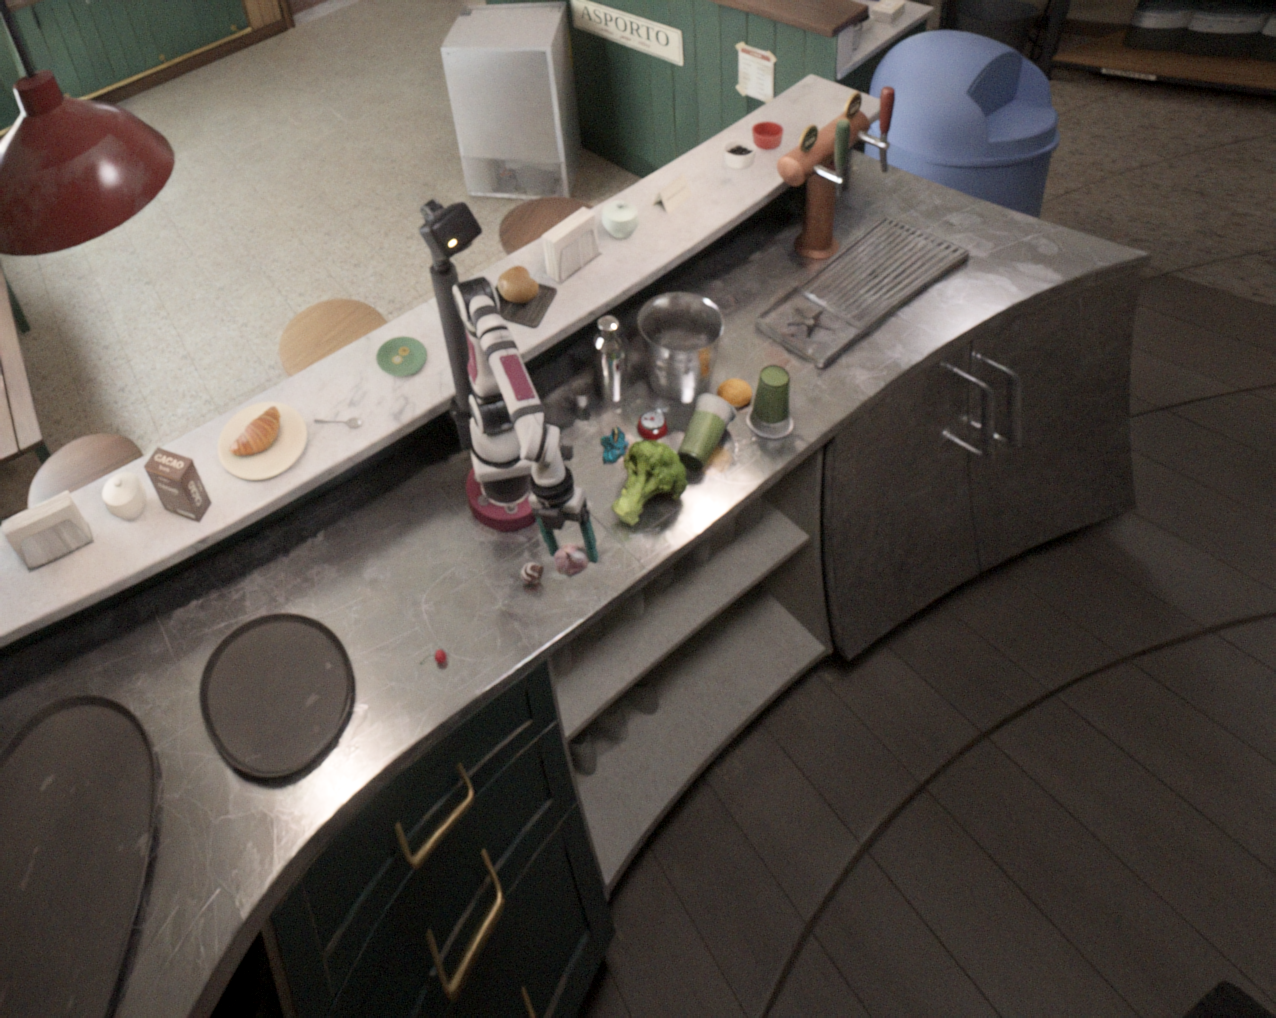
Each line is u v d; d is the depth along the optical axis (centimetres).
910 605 195.6
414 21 609.7
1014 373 174.8
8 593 154.9
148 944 123.0
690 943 175.3
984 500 195.8
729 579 174.2
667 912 177.1
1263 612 212.9
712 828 182.7
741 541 180.4
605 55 377.0
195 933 122.0
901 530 186.5
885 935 176.9
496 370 131.0
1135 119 336.6
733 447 162.6
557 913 160.4
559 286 194.4
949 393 177.5
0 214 107.2
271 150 495.4
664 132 359.7
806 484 172.2
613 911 177.5
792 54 281.2
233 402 328.5
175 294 398.1
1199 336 260.1
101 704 147.3
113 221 105.5
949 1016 173.7
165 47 615.8
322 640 150.3
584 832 159.9
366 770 128.7
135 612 165.5
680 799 185.2
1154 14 346.6
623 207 201.5
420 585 156.4
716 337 176.3
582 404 179.7
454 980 139.7
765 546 178.2
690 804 184.7
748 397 170.2
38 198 105.1
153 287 407.3
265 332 359.4
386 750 130.3
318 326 246.4
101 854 130.0
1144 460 232.7
